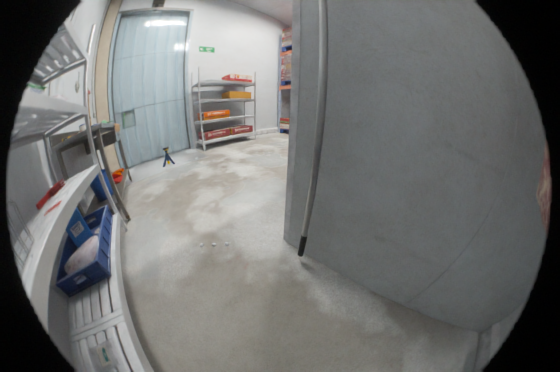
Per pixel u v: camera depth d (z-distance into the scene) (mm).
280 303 596
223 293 620
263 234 1005
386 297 546
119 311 247
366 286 623
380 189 458
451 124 217
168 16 1192
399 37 201
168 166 2125
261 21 2593
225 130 3040
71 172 525
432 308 344
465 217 239
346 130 470
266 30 2868
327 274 734
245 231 1022
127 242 761
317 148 488
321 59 343
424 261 380
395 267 484
